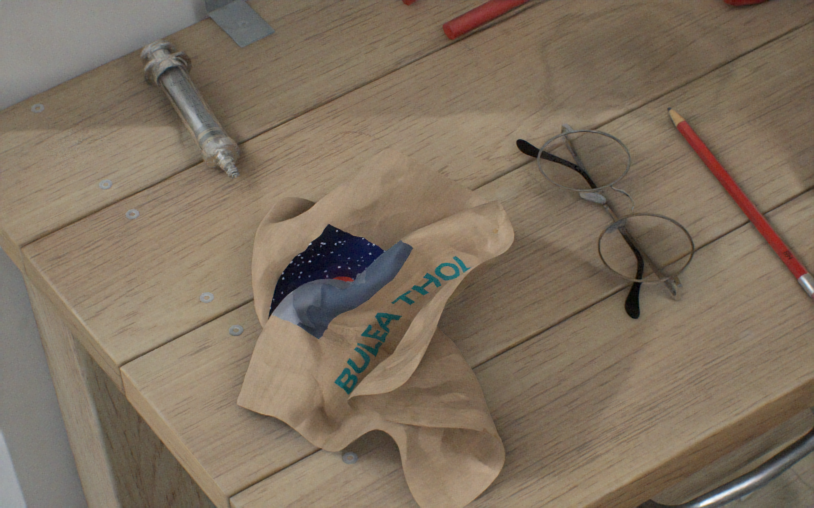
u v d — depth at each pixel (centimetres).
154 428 125.5
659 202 131.8
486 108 137.3
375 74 139.5
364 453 120.8
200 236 131.3
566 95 137.8
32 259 130.7
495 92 138.1
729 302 126.7
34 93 141.0
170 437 123.3
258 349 123.0
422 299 125.9
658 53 139.8
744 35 140.6
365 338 124.1
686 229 130.4
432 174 124.9
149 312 127.7
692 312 126.3
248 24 142.5
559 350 124.9
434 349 123.5
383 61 140.2
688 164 133.7
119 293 128.7
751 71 138.5
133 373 124.9
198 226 131.8
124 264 130.1
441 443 119.6
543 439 121.0
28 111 138.5
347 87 138.9
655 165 133.7
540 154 132.7
